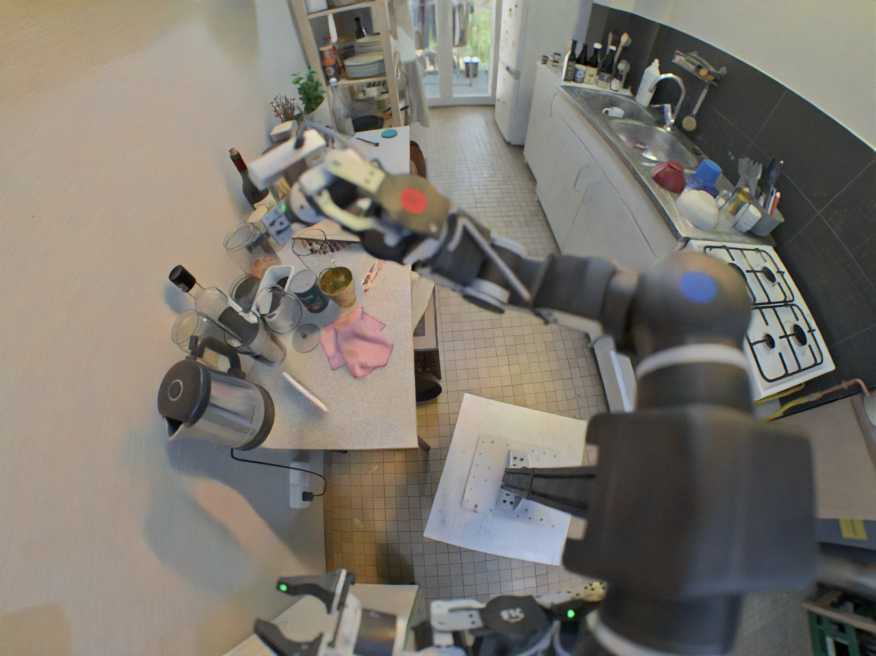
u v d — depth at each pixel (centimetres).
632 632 10.1
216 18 43.8
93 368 28.8
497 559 103.0
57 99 17.0
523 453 79.2
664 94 104.6
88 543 20.4
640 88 111.1
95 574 19.5
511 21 146.5
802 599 63.2
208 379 42.3
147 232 40.7
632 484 15.3
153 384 41.7
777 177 60.2
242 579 51.3
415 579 100.1
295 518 85.5
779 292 61.0
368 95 171.0
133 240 37.4
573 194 136.5
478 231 30.6
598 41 116.1
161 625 25.6
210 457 54.2
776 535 7.8
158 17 28.1
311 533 93.5
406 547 106.8
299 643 17.1
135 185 35.9
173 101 40.3
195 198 53.8
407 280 74.6
